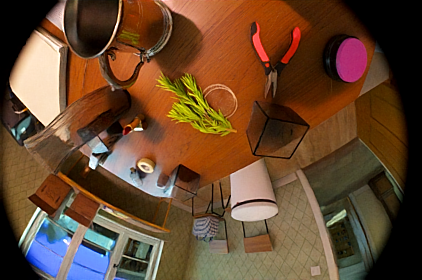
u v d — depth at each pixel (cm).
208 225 140.9
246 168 90.1
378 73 14.5
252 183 78.7
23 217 49.8
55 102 21.1
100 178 158.0
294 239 93.5
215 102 22.4
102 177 161.2
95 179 151.3
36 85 16.6
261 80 18.2
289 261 82.0
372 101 42.0
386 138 39.4
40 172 89.5
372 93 38.5
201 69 18.4
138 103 24.0
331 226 398.2
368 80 18.2
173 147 31.9
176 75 19.5
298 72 15.7
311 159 121.2
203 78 19.5
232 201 83.5
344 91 14.9
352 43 7.2
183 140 29.9
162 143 31.4
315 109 19.4
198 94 20.7
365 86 20.0
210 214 149.7
